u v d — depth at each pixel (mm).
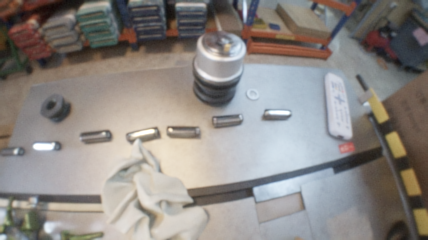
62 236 164
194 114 300
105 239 188
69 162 229
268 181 258
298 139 300
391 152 317
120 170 217
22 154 213
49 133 245
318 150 294
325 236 220
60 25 855
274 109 304
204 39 222
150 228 177
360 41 2188
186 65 353
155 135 258
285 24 1567
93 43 1080
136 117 283
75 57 1292
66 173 220
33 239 155
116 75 322
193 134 266
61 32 901
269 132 300
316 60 1646
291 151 287
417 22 1531
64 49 1037
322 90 373
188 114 298
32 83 1107
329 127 314
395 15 1672
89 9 861
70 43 1002
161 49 1421
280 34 1458
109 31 1033
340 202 249
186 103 308
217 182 249
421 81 231
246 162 269
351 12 1207
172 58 1378
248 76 359
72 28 933
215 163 263
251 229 221
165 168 250
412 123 261
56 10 918
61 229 180
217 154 270
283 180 261
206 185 246
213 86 261
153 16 1017
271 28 1455
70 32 928
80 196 209
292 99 345
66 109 269
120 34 1205
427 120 226
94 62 1280
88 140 239
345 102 336
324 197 252
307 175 276
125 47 1398
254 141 288
